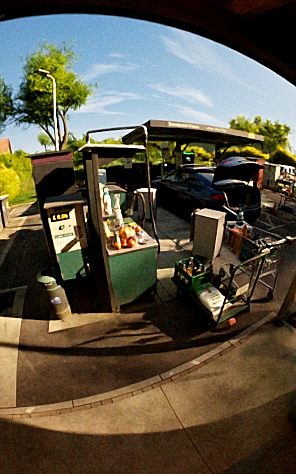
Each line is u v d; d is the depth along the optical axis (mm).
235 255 2521
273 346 1684
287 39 599
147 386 1478
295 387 1163
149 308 2464
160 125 5792
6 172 8866
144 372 1617
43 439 885
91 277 3125
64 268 1991
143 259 2260
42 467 644
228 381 1426
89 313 2379
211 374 1529
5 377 1366
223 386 1387
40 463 673
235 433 940
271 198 8198
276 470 515
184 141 9065
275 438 785
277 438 778
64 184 2708
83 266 2072
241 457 727
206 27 480
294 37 555
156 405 1286
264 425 931
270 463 594
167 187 6111
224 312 2004
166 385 1471
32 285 2873
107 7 406
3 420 933
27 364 1577
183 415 1178
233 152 28632
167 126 5884
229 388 1355
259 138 7586
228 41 615
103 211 2085
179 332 2074
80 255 2011
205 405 1240
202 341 1925
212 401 1265
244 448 794
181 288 2460
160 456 849
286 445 686
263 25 536
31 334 1969
